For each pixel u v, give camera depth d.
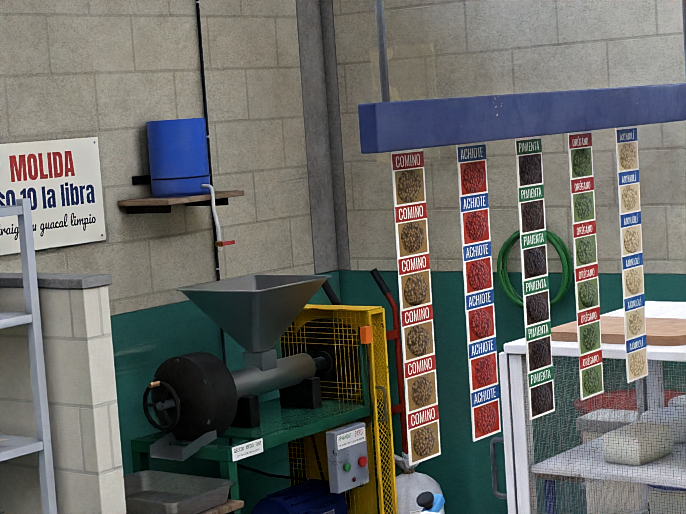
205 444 5.106
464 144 2.109
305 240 6.369
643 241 5.670
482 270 2.141
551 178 5.873
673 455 2.946
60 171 5.307
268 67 6.183
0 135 5.121
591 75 5.722
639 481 2.801
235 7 6.028
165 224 5.729
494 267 6.073
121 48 5.551
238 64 6.043
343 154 6.460
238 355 6.048
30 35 5.220
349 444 5.450
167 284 5.738
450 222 6.174
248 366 5.459
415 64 6.190
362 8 6.316
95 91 5.453
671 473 2.809
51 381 4.681
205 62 5.895
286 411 5.591
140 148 5.627
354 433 5.473
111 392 4.640
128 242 5.581
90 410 4.590
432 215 6.223
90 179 5.416
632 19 5.596
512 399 2.939
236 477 5.050
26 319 4.593
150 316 5.670
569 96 2.220
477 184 2.128
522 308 5.927
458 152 2.098
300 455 5.938
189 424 5.127
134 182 5.584
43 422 4.642
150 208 5.494
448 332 6.241
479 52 6.003
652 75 5.574
